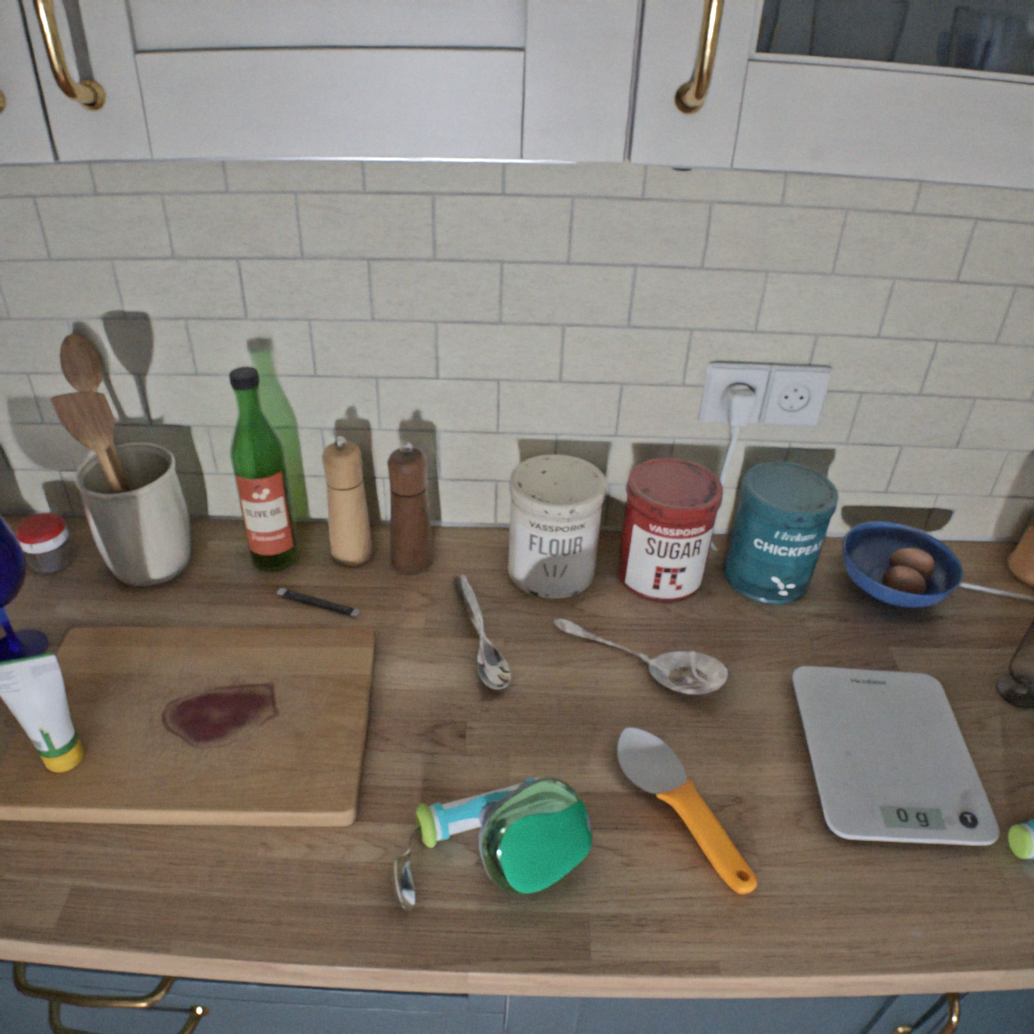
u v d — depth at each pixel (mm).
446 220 898
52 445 1091
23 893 704
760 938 685
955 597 1039
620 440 1061
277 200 889
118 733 825
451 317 967
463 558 1093
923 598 960
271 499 999
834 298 935
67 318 979
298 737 828
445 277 938
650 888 724
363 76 526
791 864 741
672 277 929
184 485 1125
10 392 1043
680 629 990
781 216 882
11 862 728
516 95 530
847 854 748
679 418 1039
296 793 774
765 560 993
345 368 1011
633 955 674
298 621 993
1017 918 691
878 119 529
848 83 516
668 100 528
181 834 759
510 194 879
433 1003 793
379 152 555
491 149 552
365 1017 821
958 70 510
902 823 753
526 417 1045
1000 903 703
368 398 1036
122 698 863
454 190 878
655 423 1044
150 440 1082
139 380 1028
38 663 725
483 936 687
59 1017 813
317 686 883
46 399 1048
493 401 1033
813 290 931
